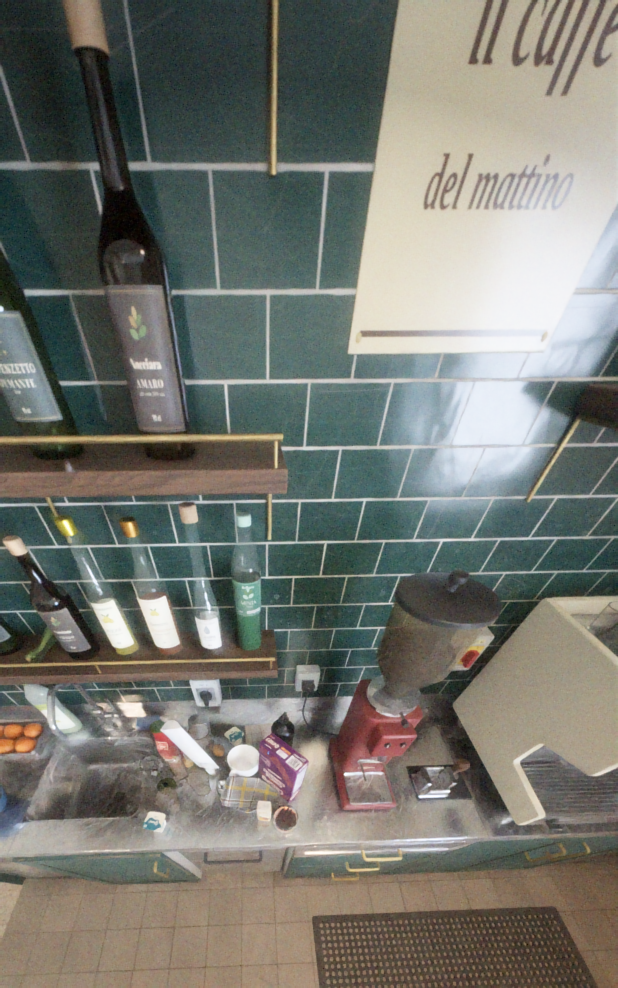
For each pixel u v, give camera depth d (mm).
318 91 300
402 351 437
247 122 310
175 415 402
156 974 1421
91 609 775
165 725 820
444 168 331
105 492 429
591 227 363
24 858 956
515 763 845
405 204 347
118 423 492
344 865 1250
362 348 434
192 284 387
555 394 481
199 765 991
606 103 307
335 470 553
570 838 939
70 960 1454
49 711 799
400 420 500
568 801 854
